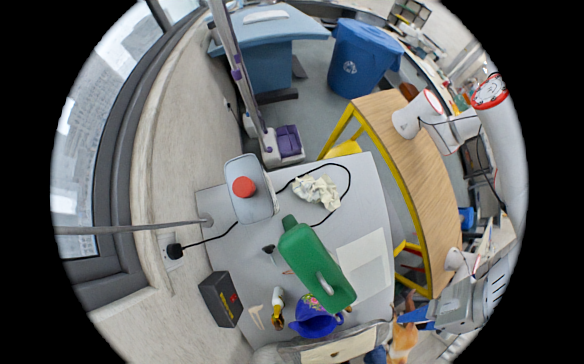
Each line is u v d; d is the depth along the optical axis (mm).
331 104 1384
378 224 365
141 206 177
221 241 356
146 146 196
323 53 1555
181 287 212
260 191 211
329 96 1402
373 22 1199
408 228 1192
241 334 317
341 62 978
